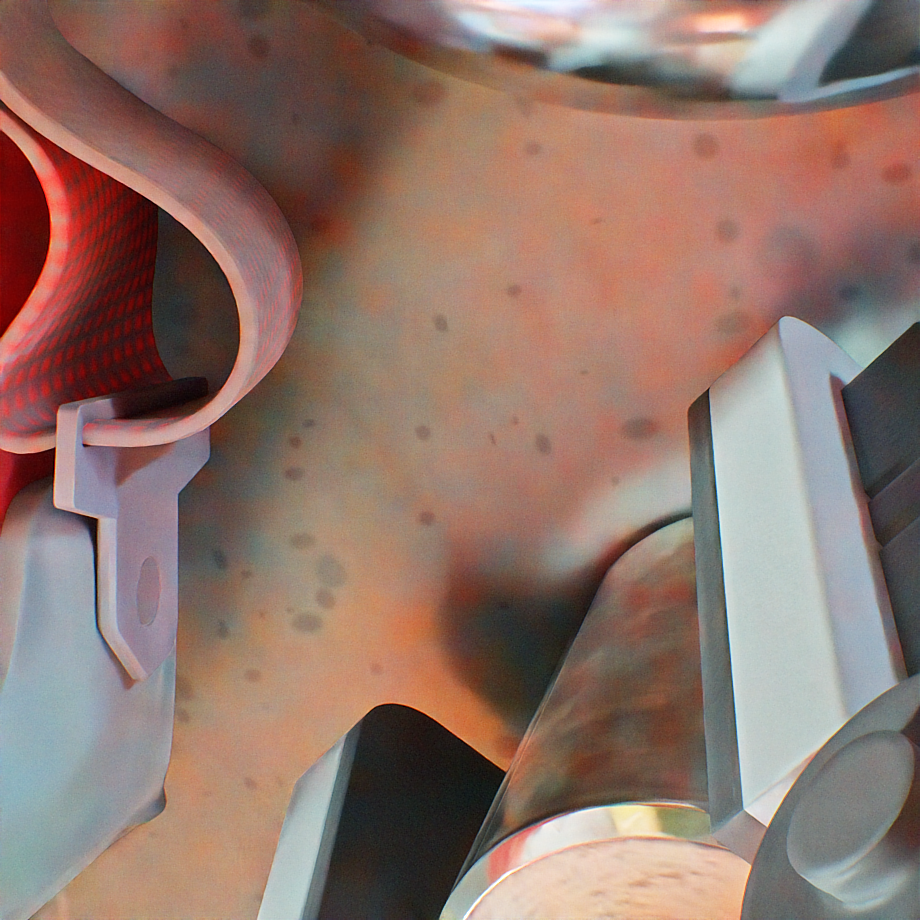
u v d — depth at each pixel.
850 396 0.085
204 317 0.108
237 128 0.103
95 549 0.088
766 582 0.070
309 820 0.097
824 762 0.056
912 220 0.094
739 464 0.080
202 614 0.117
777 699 0.063
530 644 0.111
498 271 0.102
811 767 0.057
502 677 0.113
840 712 0.059
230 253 0.078
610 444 0.104
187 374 0.110
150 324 0.098
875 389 0.083
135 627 0.090
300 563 0.114
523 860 0.077
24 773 0.084
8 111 0.077
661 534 0.102
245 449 0.111
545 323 0.102
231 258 0.078
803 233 0.096
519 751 0.089
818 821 0.051
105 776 0.093
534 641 0.111
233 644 0.118
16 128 0.077
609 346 0.102
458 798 0.102
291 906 0.091
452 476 0.108
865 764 0.051
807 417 0.080
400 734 0.102
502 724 0.114
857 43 0.074
